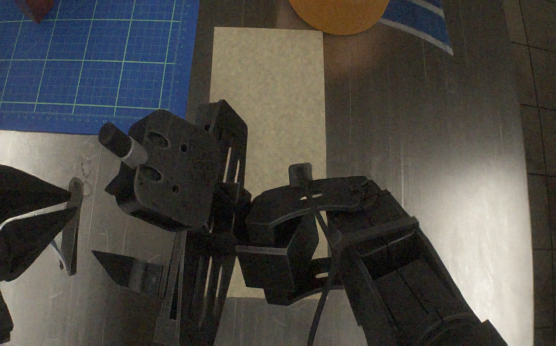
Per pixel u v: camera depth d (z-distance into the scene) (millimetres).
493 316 528
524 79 1564
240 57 605
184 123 287
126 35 610
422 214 559
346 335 520
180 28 614
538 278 1374
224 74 598
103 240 540
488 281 539
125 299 523
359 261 274
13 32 610
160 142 278
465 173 575
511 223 559
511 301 533
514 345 518
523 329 523
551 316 1341
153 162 272
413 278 265
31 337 506
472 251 548
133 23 615
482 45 627
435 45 623
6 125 572
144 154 267
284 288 323
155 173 274
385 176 571
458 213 561
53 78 591
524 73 1571
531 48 1603
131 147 259
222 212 326
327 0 560
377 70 609
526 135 1505
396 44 620
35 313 514
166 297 350
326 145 579
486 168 577
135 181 264
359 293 286
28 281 523
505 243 552
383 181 569
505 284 538
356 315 304
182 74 596
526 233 556
